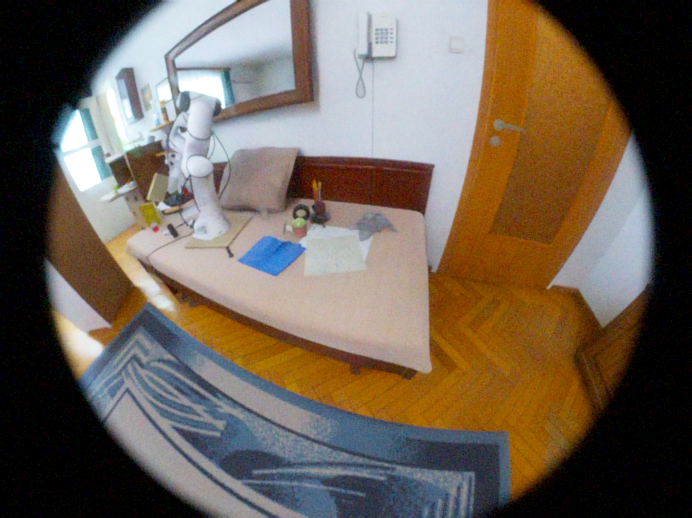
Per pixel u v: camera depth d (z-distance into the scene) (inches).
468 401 25.11
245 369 30.91
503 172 31.47
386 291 22.84
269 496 14.09
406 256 28.05
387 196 42.01
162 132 49.42
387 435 22.35
